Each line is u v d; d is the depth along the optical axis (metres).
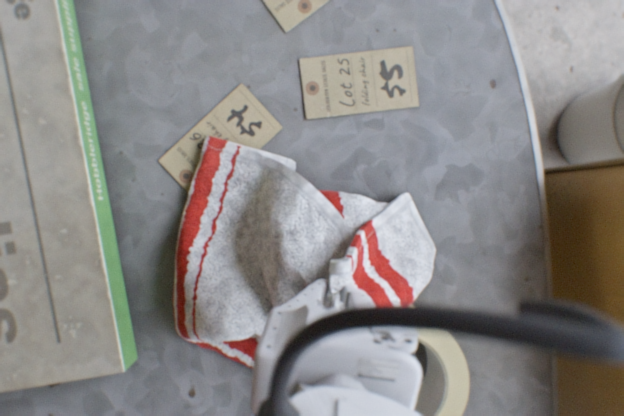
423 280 0.262
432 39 0.295
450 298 0.305
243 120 0.294
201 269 0.269
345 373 0.136
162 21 0.291
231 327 0.252
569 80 1.058
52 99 0.262
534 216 0.303
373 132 0.298
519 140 0.300
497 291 0.305
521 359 0.308
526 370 0.309
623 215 0.283
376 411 0.121
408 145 0.299
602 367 0.325
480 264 0.304
